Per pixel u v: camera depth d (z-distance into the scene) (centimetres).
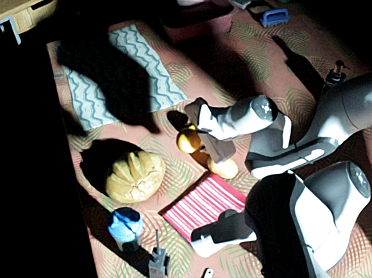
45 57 261.7
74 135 142.2
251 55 150.1
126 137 134.7
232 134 87.4
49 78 276.3
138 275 93.5
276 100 127.5
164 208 107.9
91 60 177.1
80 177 125.9
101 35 191.5
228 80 142.8
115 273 95.7
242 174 108.8
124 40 183.0
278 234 36.7
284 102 125.5
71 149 137.1
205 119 91.5
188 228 99.3
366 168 93.0
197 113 100.4
